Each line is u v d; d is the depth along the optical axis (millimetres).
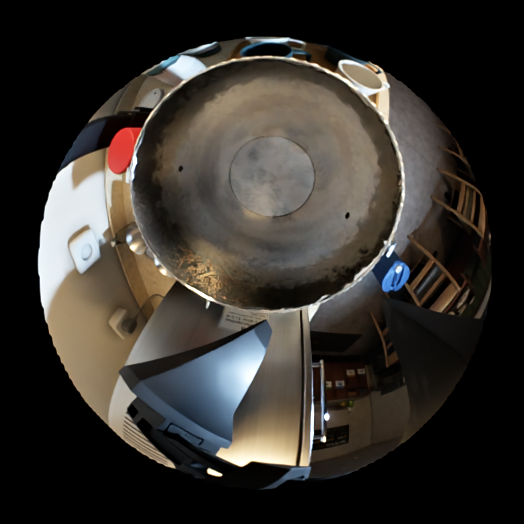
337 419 1739
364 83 102
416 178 815
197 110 94
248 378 68
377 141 77
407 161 763
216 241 214
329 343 2178
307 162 247
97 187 204
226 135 175
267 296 174
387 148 72
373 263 116
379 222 114
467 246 722
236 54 95
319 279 163
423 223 1015
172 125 91
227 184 273
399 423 860
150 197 125
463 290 516
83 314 205
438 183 741
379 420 1376
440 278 686
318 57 88
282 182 274
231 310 344
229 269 197
